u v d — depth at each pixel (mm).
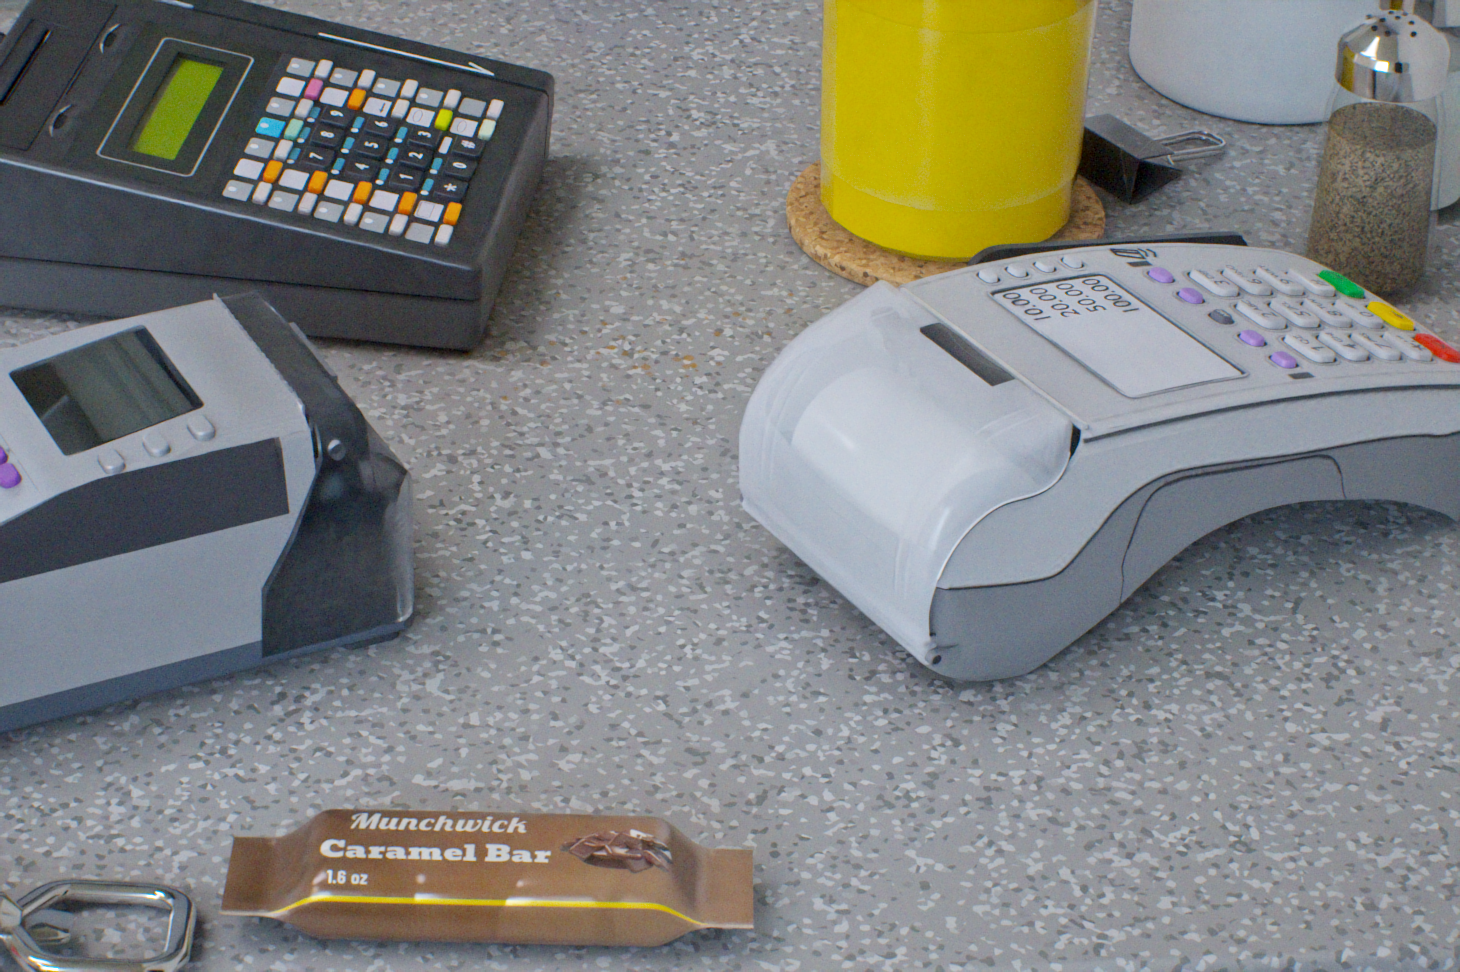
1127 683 1031
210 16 1234
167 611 990
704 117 1296
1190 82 1305
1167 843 973
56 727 1000
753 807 981
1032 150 1188
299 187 1158
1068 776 996
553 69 1322
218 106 1188
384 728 1004
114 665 992
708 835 970
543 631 1043
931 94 1171
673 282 1203
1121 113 1308
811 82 1320
